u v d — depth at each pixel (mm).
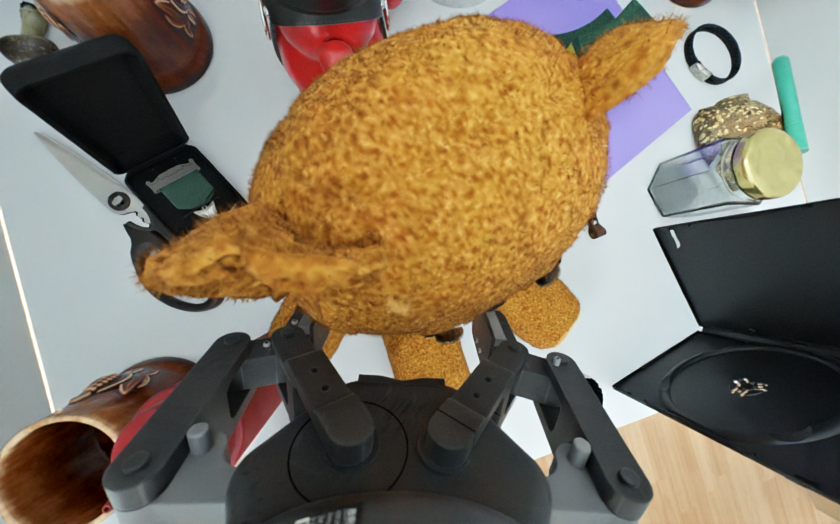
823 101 386
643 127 381
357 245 80
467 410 94
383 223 84
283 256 57
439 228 85
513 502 80
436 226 85
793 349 297
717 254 331
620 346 377
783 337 310
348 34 225
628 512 84
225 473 85
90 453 268
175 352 308
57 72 175
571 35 341
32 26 288
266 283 55
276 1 208
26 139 297
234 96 324
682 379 333
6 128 295
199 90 320
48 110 195
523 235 92
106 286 302
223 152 321
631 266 382
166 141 293
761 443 237
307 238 84
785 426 241
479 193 83
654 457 1224
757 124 368
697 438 1254
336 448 81
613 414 372
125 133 259
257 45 329
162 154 294
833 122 382
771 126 366
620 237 382
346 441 81
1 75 167
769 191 289
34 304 293
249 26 329
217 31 324
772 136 292
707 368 331
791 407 252
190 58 301
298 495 76
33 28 288
